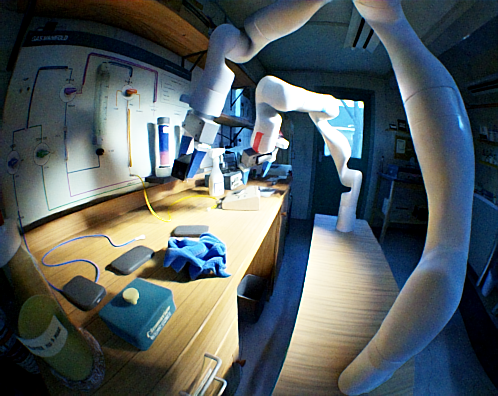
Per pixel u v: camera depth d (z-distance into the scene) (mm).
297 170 2661
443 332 456
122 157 488
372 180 2318
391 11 107
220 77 330
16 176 160
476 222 909
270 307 1177
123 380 96
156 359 148
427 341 85
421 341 93
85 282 229
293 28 232
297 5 180
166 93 619
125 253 343
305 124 2458
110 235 436
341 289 493
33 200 220
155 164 631
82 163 359
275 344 872
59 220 351
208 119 381
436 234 151
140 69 473
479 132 953
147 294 212
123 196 596
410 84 124
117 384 85
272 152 577
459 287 74
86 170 374
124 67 412
